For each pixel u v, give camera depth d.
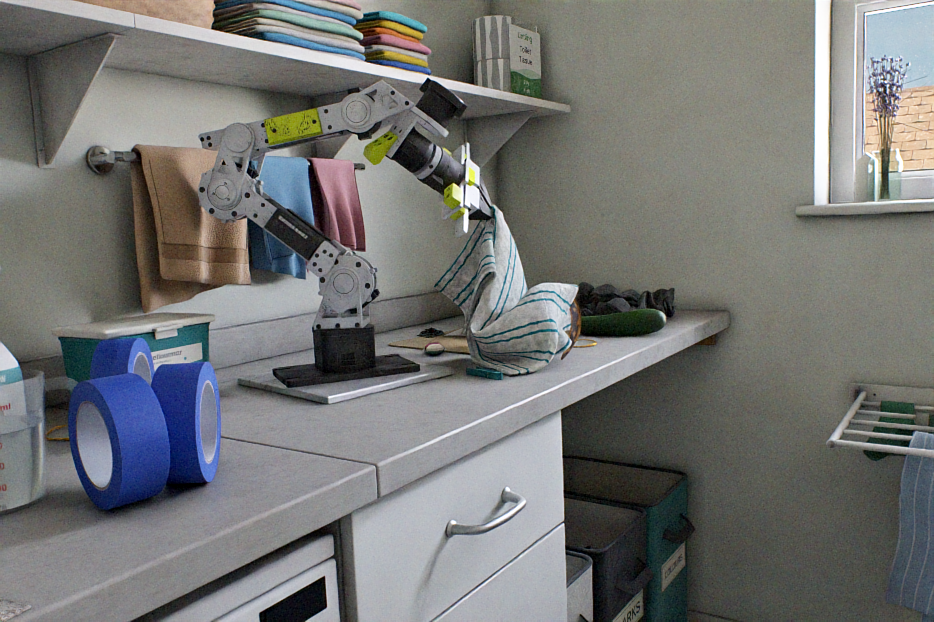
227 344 1.406
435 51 1.925
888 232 1.662
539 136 2.093
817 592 1.834
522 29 1.916
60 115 1.103
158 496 0.734
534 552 1.117
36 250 1.136
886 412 1.538
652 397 2.004
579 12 1.988
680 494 1.893
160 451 0.687
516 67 1.897
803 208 1.723
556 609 1.180
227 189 1.181
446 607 0.938
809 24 1.698
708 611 1.990
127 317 1.154
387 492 0.816
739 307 1.854
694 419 1.949
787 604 1.876
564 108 1.973
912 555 1.382
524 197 2.141
